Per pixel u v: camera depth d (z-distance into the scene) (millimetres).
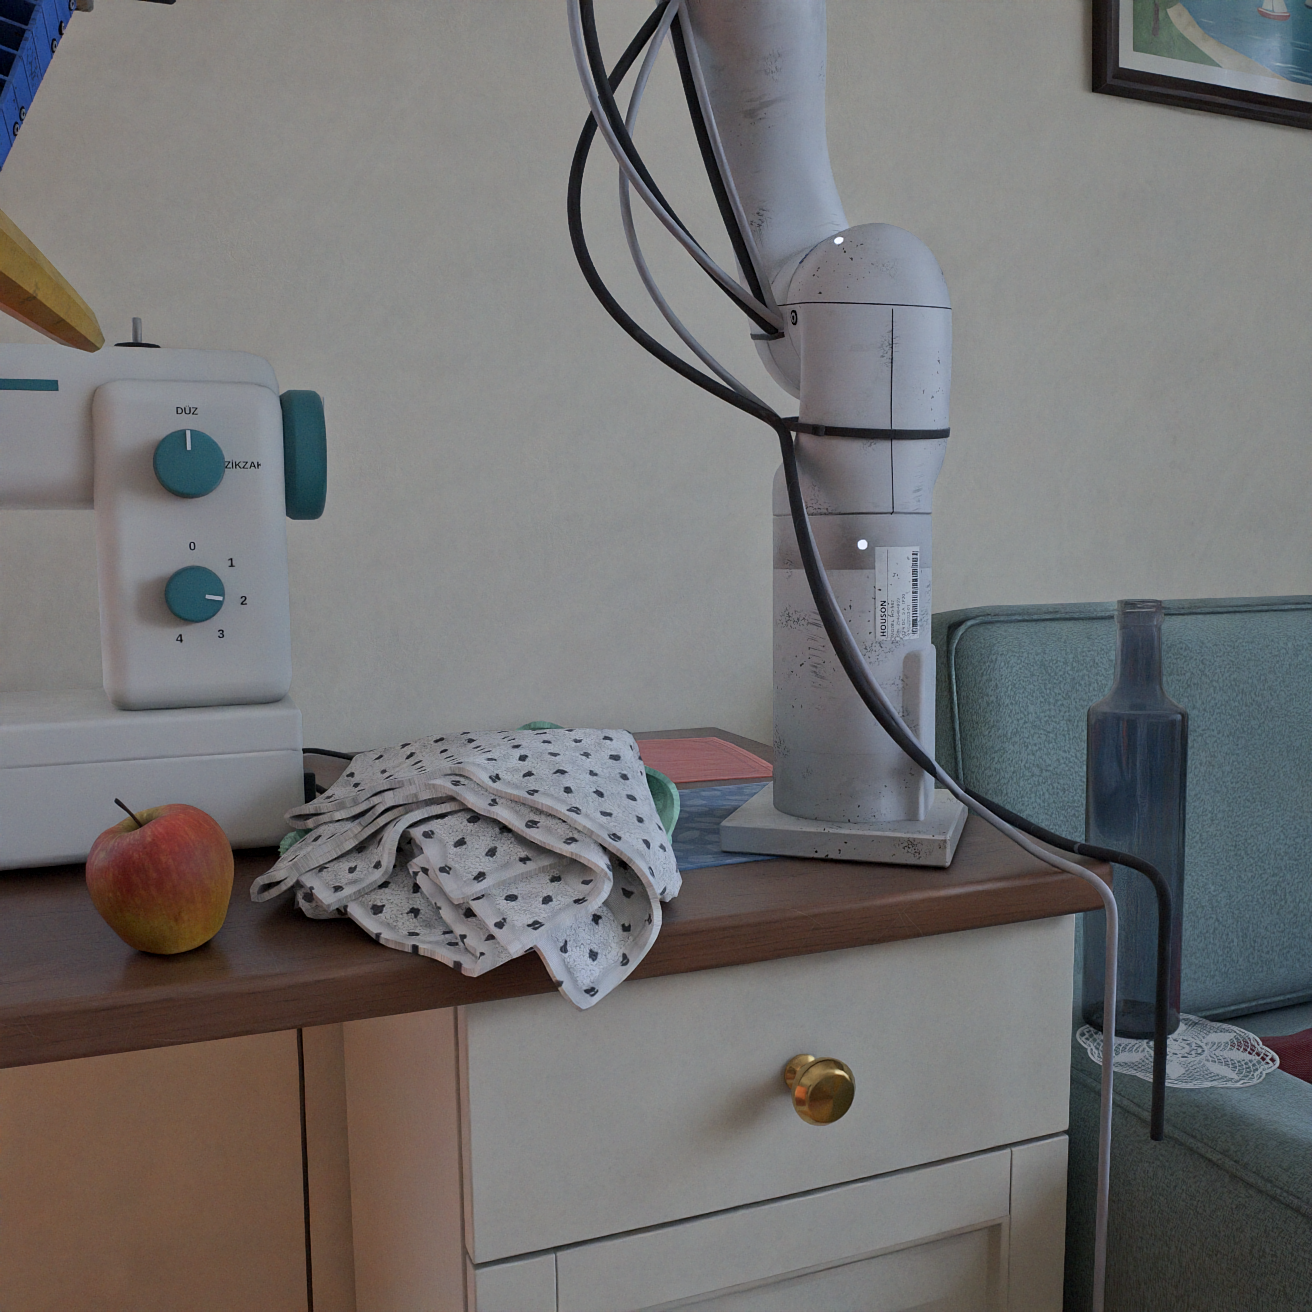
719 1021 601
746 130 680
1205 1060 730
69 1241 1009
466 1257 580
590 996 519
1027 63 1253
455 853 547
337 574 1045
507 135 1066
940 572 1264
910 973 639
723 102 671
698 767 951
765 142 685
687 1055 596
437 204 1049
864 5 1180
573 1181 580
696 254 646
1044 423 1296
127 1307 1030
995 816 673
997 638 1132
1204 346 1367
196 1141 1040
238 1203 1058
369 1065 885
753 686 1197
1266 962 1201
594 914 538
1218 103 1323
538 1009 566
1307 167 1403
